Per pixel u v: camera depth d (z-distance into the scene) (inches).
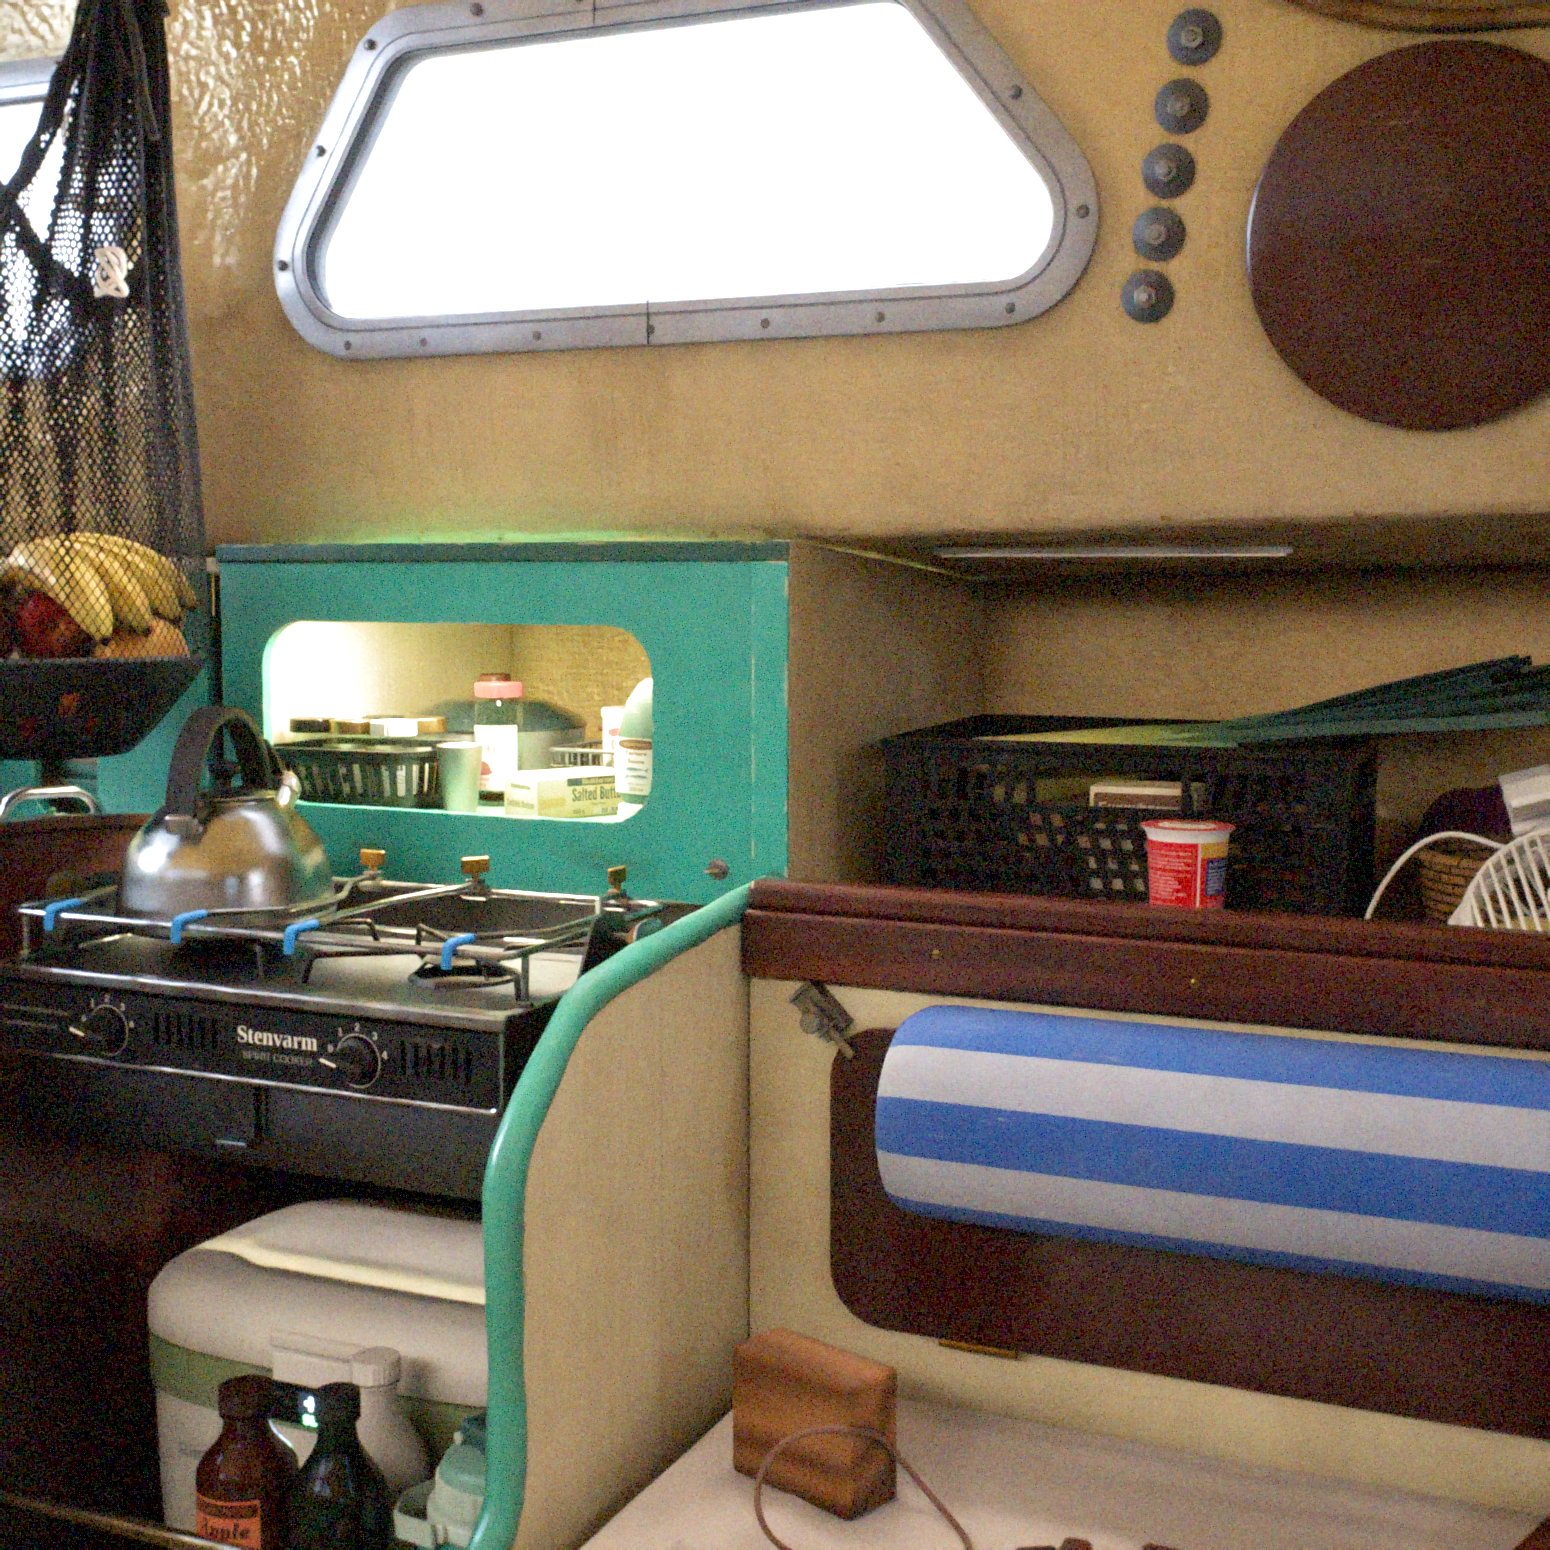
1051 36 55.68
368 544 67.11
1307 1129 48.66
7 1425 62.35
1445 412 53.08
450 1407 58.88
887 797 63.30
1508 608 70.88
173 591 63.77
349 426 68.30
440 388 66.48
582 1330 50.62
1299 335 54.13
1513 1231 46.61
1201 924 53.11
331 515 69.50
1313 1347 52.56
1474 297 52.11
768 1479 51.81
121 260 58.12
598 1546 48.63
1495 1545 48.65
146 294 59.39
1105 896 61.01
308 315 67.75
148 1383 68.26
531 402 65.21
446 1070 51.92
